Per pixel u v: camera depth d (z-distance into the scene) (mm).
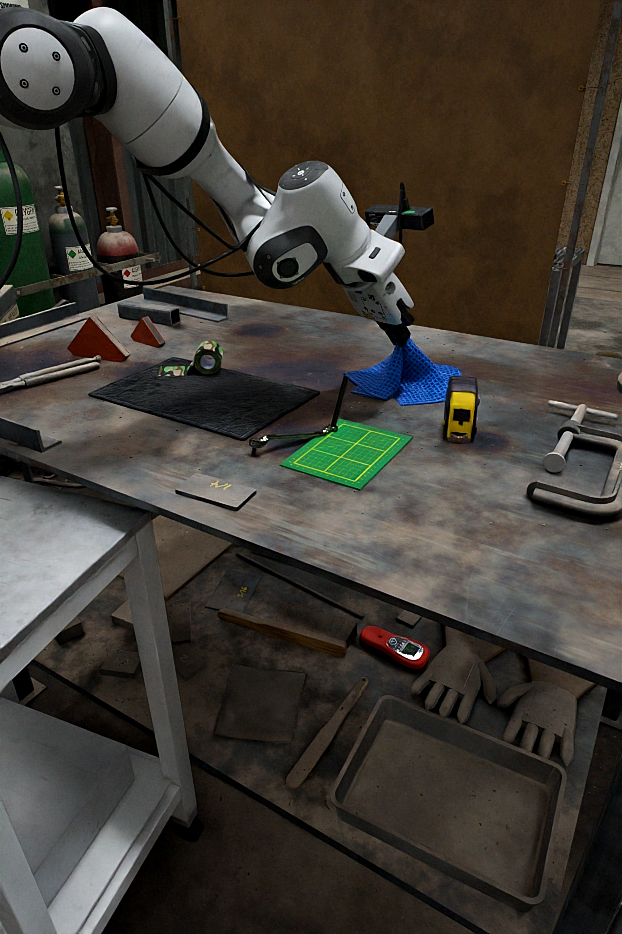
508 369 1233
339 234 899
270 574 1679
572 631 616
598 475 877
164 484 863
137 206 3918
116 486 859
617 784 695
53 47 595
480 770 1176
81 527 879
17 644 705
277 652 1438
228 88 2596
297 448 951
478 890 991
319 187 849
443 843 1060
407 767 1182
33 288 2813
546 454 931
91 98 660
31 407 1089
